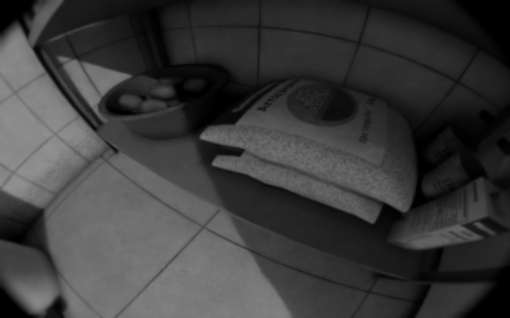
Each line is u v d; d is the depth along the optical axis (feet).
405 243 0.705
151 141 1.339
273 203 1.014
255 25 0.953
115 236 1.226
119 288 0.913
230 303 0.924
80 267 0.969
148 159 1.222
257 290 0.999
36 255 0.822
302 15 0.755
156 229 1.303
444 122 0.821
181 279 1.039
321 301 0.905
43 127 1.051
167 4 0.835
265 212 0.979
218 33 1.128
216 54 1.346
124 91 1.319
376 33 0.646
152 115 0.922
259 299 0.948
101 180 1.595
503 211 0.250
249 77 1.439
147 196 1.501
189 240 1.259
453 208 0.465
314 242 0.854
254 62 1.272
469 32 0.190
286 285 1.020
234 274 1.087
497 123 0.489
